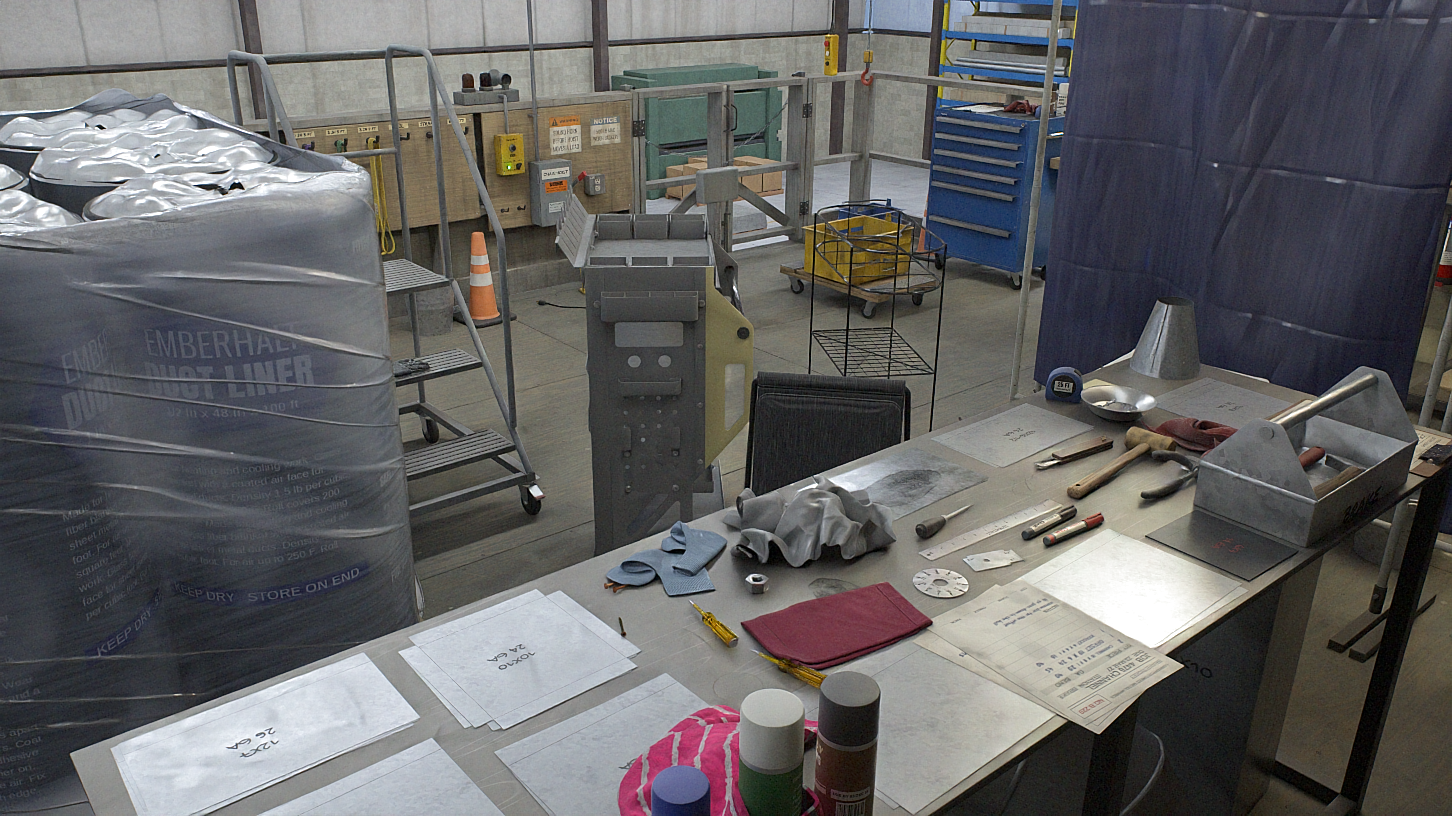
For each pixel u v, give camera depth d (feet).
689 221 11.418
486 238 20.000
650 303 9.677
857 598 5.377
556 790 4.164
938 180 21.782
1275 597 7.307
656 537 5.981
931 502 6.376
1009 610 5.327
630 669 4.872
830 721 3.785
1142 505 6.371
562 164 19.594
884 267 19.965
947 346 18.189
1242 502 6.141
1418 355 17.653
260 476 7.704
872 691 3.804
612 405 10.216
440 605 10.893
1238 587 5.548
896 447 7.093
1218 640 7.666
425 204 18.582
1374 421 6.750
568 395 16.060
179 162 8.635
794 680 4.815
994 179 20.597
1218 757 7.901
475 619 5.227
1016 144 20.184
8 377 6.535
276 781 4.202
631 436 10.341
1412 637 10.506
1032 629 5.179
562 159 19.809
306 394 7.657
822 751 3.859
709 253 10.933
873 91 25.011
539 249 20.767
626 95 20.524
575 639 5.082
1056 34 11.927
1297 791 8.557
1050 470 6.794
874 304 19.328
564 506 12.853
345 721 4.528
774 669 4.888
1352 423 6.853
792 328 18.999
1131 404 7.688
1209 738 7.910
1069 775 6.866
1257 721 7.743
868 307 19.406
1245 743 7.731
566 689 4.737
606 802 4.108
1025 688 4.762
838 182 86.212
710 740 4.087
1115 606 5.374
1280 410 7.714
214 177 8.359
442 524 12.428
